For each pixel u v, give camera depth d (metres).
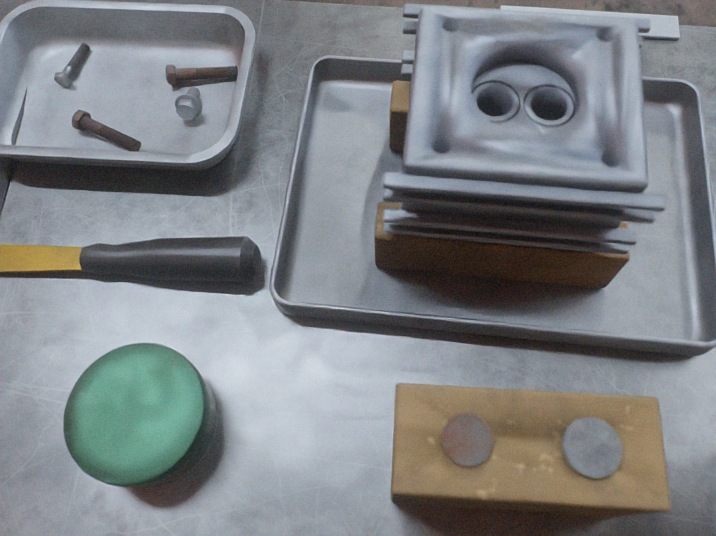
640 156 0.269
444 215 0.305
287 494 0.320
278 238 0.353
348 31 0.439
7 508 0.322
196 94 0.410
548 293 0.355
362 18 0.443
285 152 0.401
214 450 0.330
